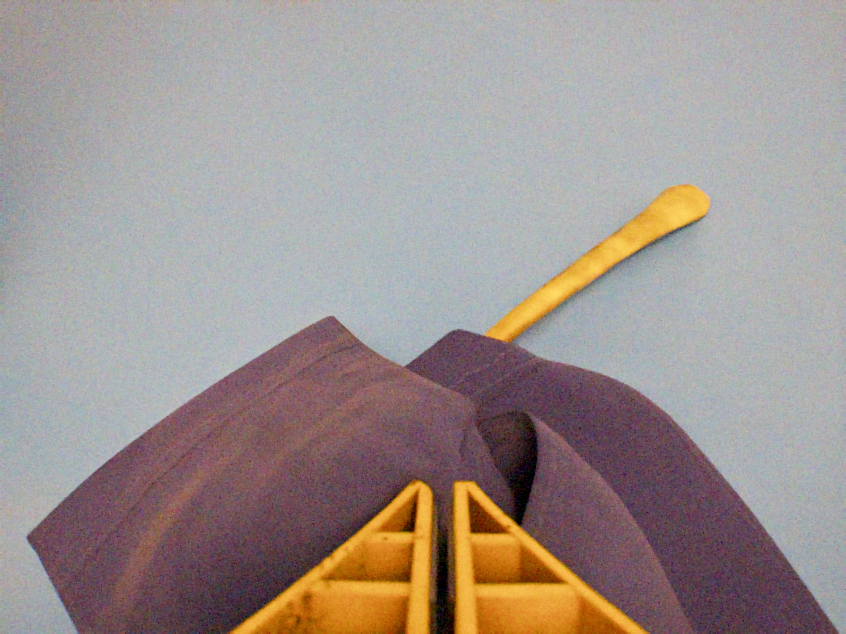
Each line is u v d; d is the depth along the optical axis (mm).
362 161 262
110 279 226
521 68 304
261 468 145
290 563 126
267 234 238
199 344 209
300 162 262
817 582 161
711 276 225
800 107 289
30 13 355
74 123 283
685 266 228
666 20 336
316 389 173
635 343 208
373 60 308
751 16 343
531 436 134
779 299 219
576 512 118
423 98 289
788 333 210
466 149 267
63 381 200
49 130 281
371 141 270
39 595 160
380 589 86
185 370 203
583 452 171
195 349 208
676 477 174
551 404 169
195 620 133
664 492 172
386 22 331
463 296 220
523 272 226
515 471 140
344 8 341
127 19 342
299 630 85
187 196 251
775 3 355
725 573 161
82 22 343
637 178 256
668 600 121
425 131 274
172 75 304
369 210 245
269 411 174
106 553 161
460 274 226
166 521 153
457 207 246
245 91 294
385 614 86
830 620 151
